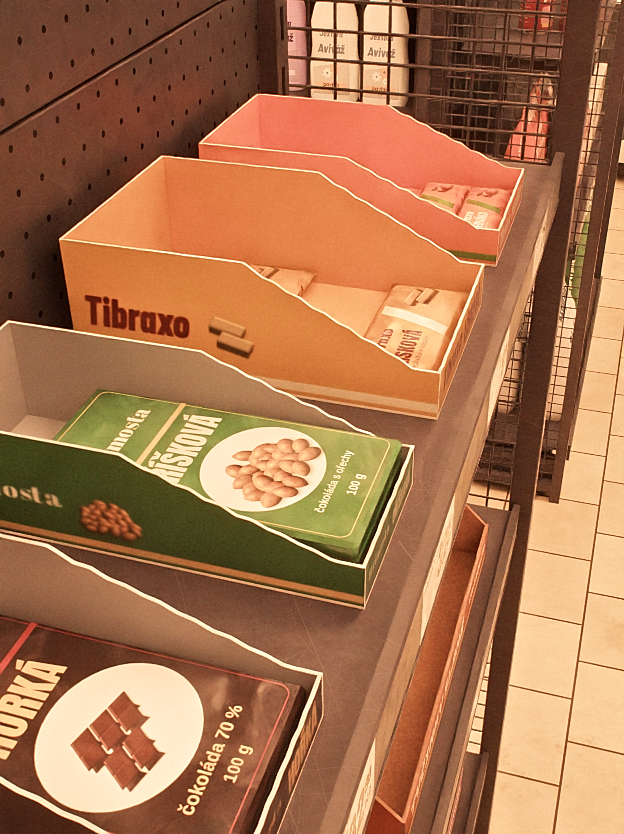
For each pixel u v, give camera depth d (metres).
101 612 0.407
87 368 0.545
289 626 0.442
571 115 0.861
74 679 0.391
